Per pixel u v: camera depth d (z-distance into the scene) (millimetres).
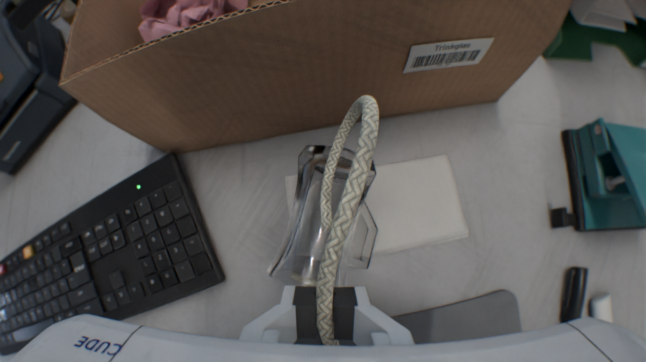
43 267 285
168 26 218
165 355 71
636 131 133
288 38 147
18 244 351
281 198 261
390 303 214
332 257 104
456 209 215
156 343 75
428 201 223
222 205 275
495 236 202
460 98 219
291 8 125
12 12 223
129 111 203
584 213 169
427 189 225
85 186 332
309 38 148
